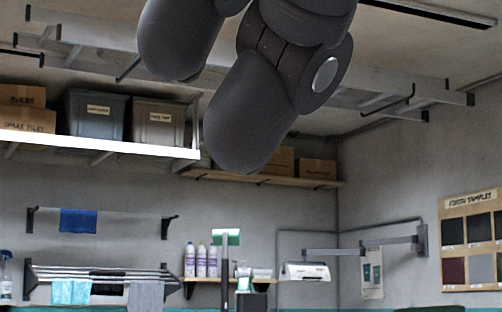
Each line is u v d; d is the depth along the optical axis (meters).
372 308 5.882
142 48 0.179
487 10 3.772
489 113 4.864
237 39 0.174
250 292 5.061
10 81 4.954
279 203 6.222
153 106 5.092
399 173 5.692
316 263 5.818
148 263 5.650
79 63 3.900
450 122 5.205
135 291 5.180
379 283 5.818
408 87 4.294
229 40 4.198
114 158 5.358
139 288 5.202
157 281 5.269
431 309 5.124
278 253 6.149
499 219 4.694
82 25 3.513
